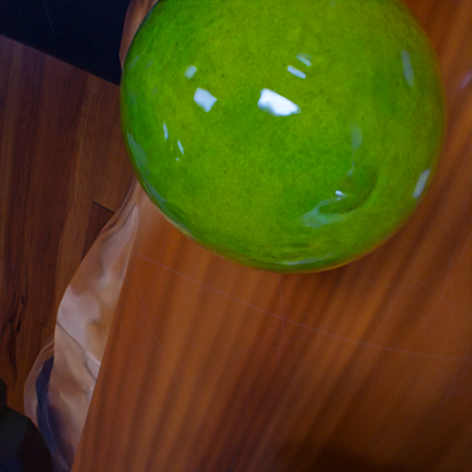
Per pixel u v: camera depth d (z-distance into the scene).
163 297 0.215
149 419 0.246
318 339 0.199
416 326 0.184
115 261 0.219
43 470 0.081
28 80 1.218
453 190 0.162
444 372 0.187
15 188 1.358
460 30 0.144
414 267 0.176
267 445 0.229
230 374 0.219
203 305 0.210
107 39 0.272
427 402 0.194
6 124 1.288
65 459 0.285
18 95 1.243
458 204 0.163
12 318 1.560
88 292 0.232
